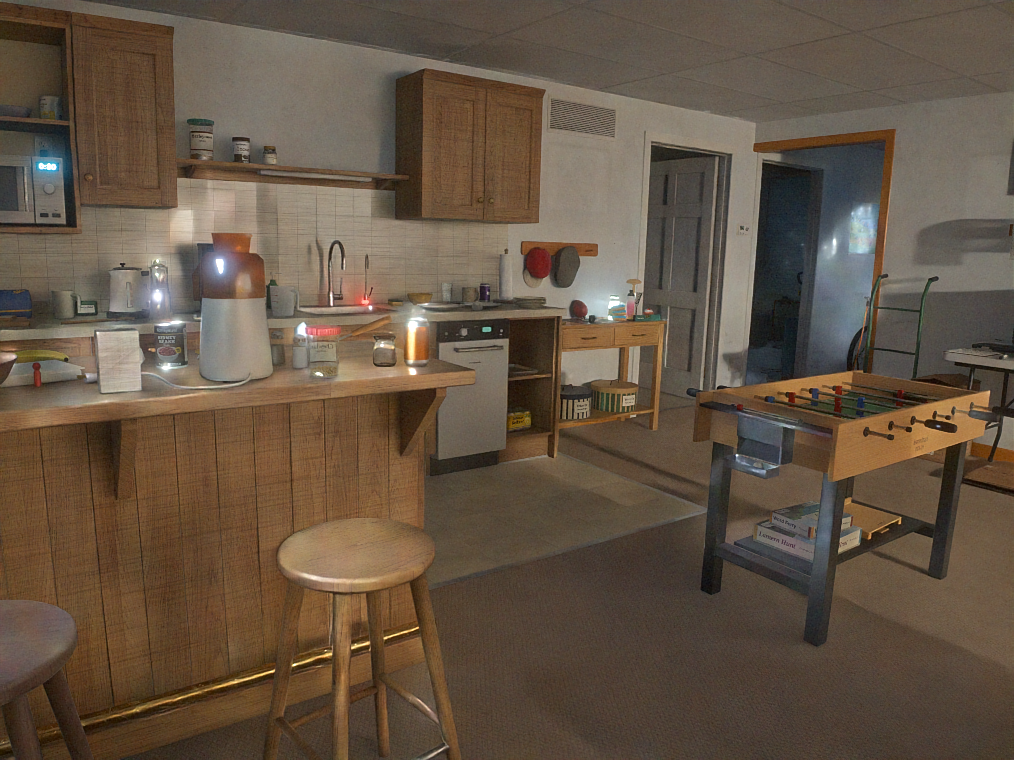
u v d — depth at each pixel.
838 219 6.743
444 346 3.819
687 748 1.831
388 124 4.063
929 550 3.114
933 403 2.466
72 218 3.080
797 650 2.304
